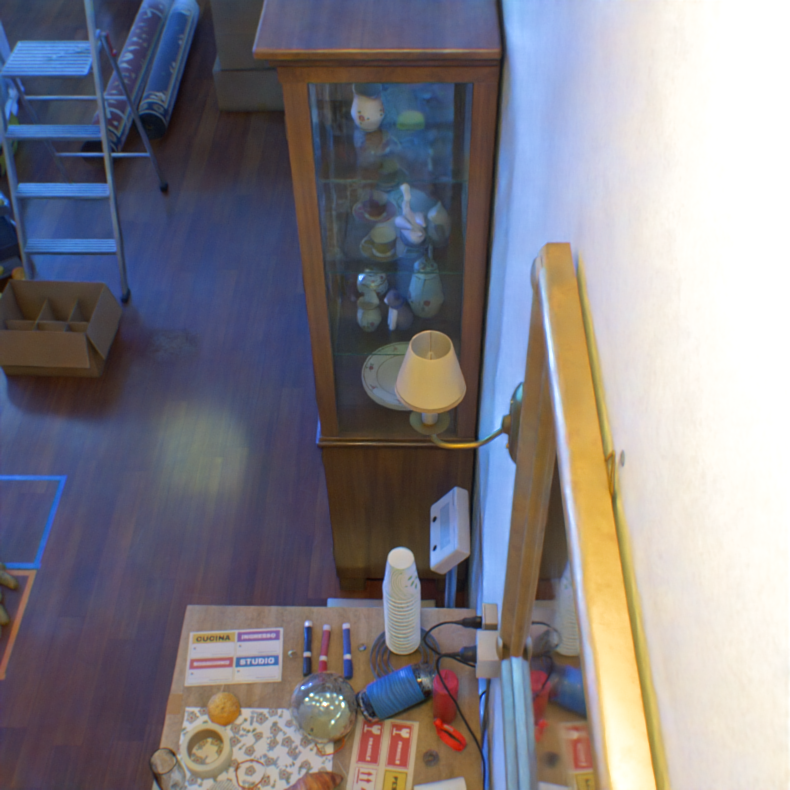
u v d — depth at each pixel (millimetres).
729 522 489
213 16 4887
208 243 4527
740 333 474
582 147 951
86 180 4876
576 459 776
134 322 4174
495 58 1812
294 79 1891
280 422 3782
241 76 5125
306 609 2368
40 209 4721
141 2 6155
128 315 4205
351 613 2359
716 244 514
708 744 523
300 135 1987
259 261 4435
